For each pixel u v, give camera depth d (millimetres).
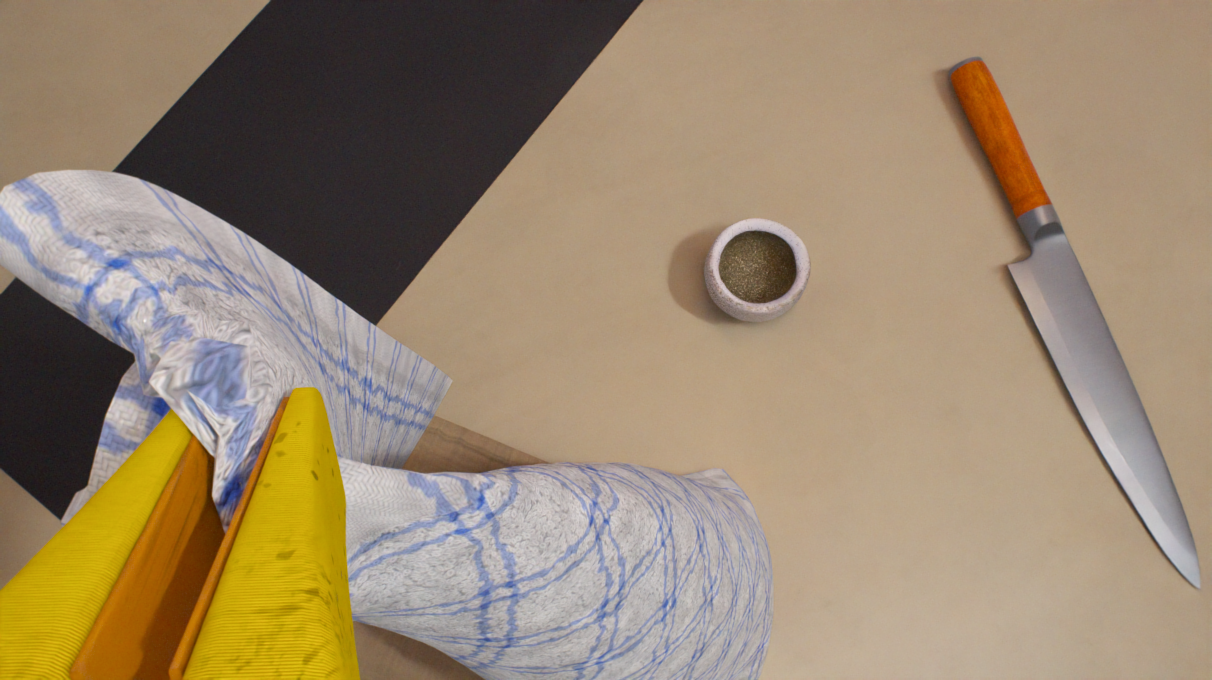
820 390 576
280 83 640
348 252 606
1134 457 554
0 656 89
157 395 124
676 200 612
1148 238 597
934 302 589
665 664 333
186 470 115
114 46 653
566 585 218
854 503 558
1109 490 556
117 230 131
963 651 534
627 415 575
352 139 627
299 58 644
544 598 215
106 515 105
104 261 126
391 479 151
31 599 95
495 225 610
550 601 218
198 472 118
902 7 645
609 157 621
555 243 606
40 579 97
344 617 105
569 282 599
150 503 108
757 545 473
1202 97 622
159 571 106
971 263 595
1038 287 579
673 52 640
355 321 275
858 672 533
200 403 117
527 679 276
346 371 258
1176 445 562
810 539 553
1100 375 565
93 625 95
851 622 540
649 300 594
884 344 583
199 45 651
